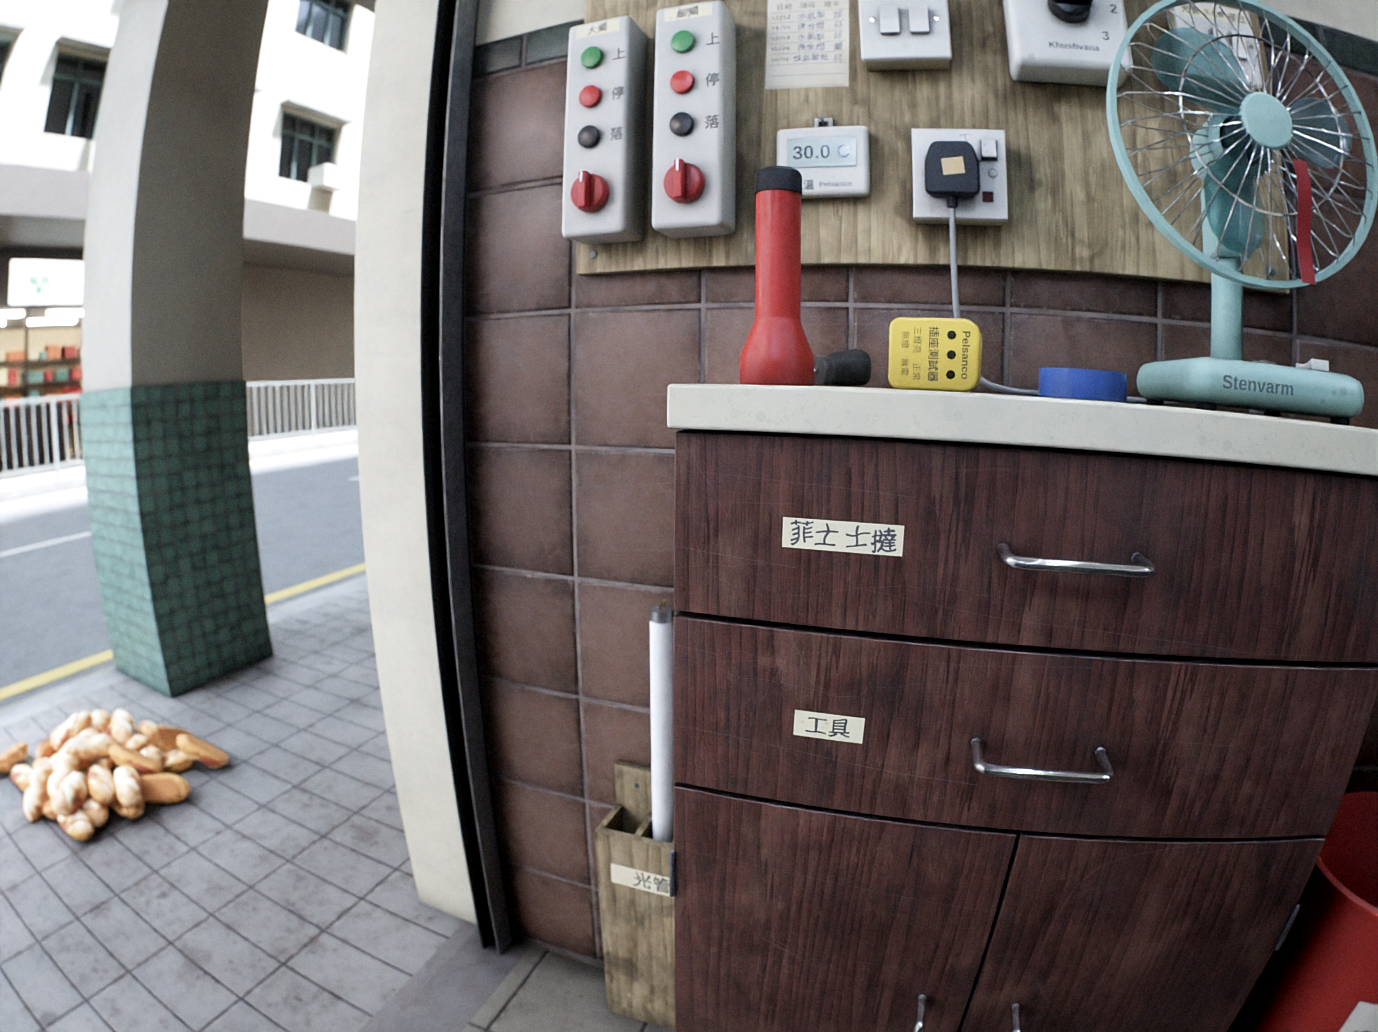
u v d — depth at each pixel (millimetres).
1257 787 371
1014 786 432
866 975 495
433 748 941
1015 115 554
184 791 1181
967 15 547
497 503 828
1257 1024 437
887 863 472
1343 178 456
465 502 837
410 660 924
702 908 534
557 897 917
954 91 568
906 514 429
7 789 1027
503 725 886
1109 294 572
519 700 869
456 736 883
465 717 854
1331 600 339
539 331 771
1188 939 399
